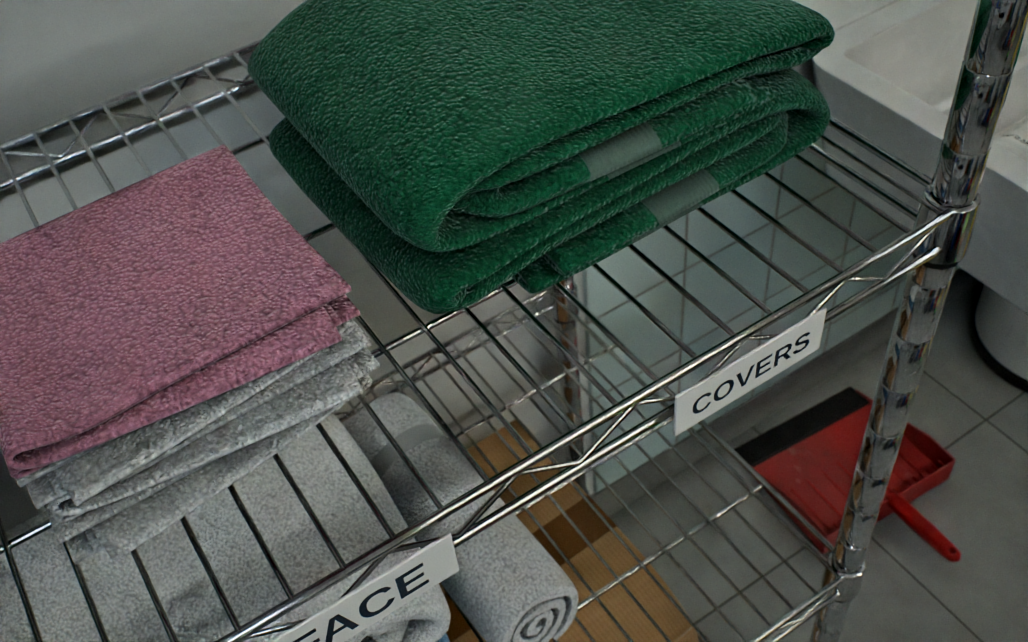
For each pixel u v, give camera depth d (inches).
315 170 24.17
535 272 21.78
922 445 62.43
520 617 30.79
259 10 30.47
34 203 30.10
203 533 28.53
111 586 27.95
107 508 18.42
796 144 24.01
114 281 19.06
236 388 18.17
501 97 20.60
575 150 20.53
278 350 17.62
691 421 20.78
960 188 22.13
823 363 65.62
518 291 44.81
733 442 64.72
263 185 34.17
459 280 20.67
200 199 20.50
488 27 22.69
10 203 29.68
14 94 27.91
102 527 18.30
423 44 22.17
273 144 25.28
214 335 17.84
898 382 26.90
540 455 18.99
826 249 57.19
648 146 21.14
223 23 30.09
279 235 19.49
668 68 21.23
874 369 67.72
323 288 18.38
